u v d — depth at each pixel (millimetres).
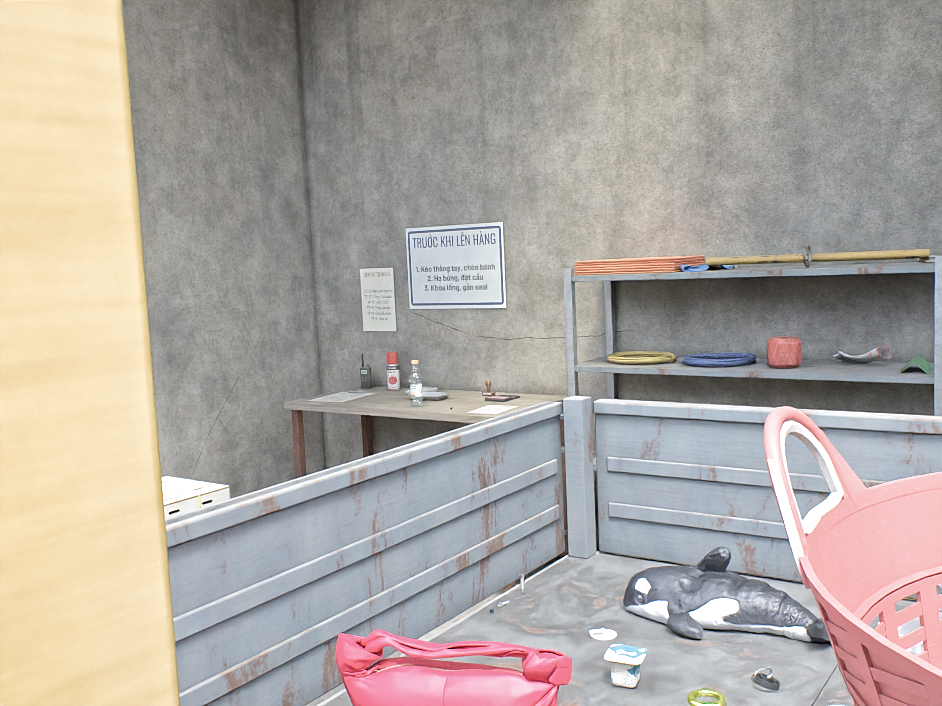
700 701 1497
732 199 3933
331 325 5288
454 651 1381
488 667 1396
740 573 2075
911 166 3539
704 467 2072
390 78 4862
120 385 126
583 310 4385
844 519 865
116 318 125
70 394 120
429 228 4822
